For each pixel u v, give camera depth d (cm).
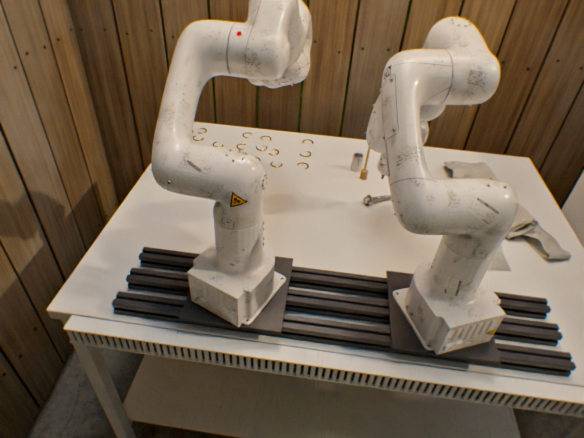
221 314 72.1
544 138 144.3
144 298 75.9
